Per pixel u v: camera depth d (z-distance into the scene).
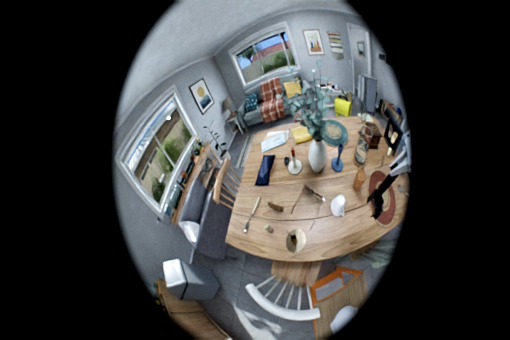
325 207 0.397
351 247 0.204
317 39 1.211
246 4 0.560
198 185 1.238
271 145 0.832
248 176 0.753
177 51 0.599
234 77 2.546
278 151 0.767
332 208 0.361
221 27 0.923
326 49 1.289
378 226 0.132
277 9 0.859
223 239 0.880
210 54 1.802
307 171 0.564
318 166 0.463
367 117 0.465
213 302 0.587
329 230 0.324
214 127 2.324
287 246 0.380
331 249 0.267
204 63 1.755
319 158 0.437
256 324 0.354
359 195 0.300
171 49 0.439
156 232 0.617
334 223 0.326
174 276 0.342
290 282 0.421
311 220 0.401
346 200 0.343
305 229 0.391
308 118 0.342
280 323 0.318
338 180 0.426
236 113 2.456
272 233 0.452
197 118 1.796
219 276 0.900
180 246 1.013
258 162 0.793
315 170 0.509
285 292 0.591
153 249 0.433
